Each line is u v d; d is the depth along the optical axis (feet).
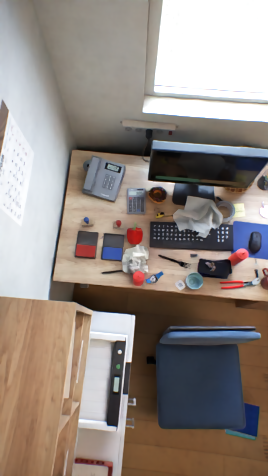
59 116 5.692
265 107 5.775
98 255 6.049
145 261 5.975
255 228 6.162
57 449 3.255
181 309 8.219
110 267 5.998
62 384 2.783
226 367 6.469
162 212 6.102
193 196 6.277
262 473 7.447
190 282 5.914
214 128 6.180
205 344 6.081
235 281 5.911
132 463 7.464
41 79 4.652
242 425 6.289
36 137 4.631
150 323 8.139
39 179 4.907
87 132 6.693
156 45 4.856
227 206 6.215
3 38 3.456
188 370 6.455
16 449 2.678
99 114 6.099
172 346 6.576
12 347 2.850
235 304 8.253
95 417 4.943
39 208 5.025
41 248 5.315
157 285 5.925
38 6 4.231
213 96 5.734
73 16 4.290
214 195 6.289
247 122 5.773
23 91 4.050
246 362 7.946
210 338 5.244
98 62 4.940
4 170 3.676
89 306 8.229
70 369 3.400
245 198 6.311
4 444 2.686
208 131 6.283
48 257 5.775
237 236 6.126
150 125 6.117
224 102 5.798
